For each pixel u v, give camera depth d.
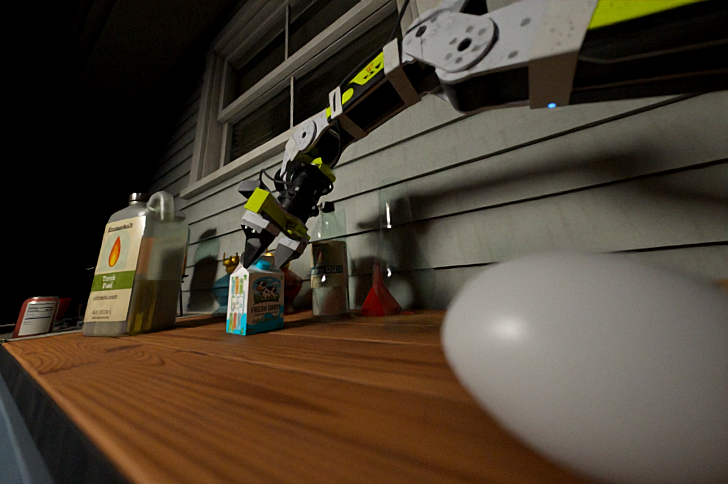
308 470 0.065
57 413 0.115
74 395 0.128
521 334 0.053
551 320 0.050
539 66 0.157
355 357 0.164
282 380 0.131
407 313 0.372
